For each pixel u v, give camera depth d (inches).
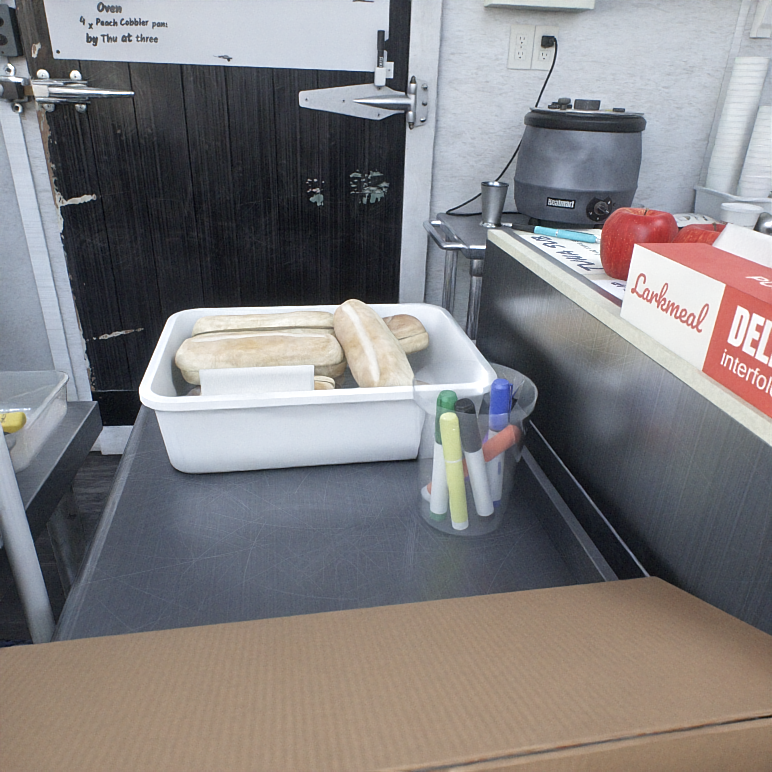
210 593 20.31
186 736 9.80
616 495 21.33
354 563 21.82
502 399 22.79
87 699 11.12
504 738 9.36
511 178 77.11
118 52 64.87
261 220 74.16
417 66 68.94
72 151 68.61
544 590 15.61
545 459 26.82
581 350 23.34
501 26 69.65
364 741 9.45
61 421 30.93
